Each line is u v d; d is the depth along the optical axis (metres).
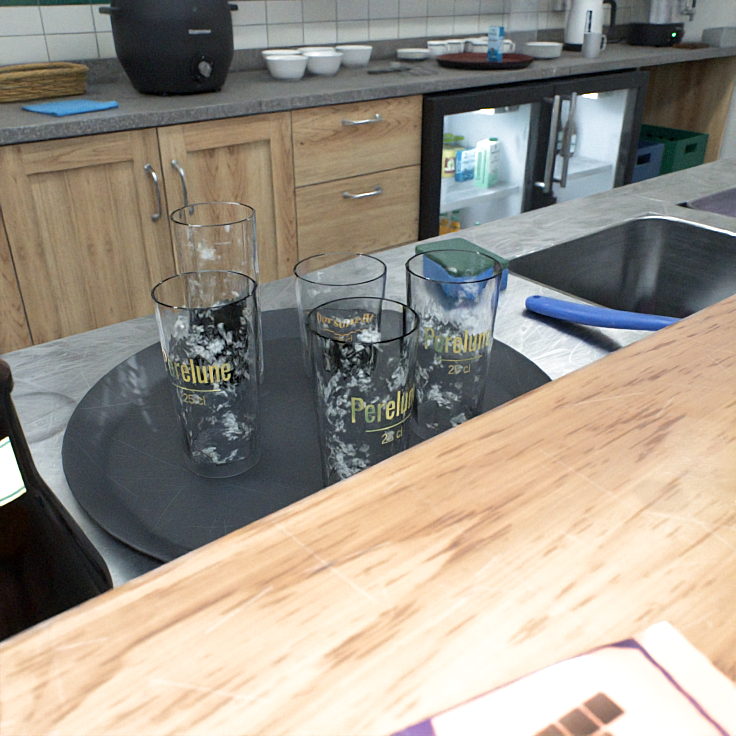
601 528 0.179
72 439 0.499
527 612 0.156
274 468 0.497
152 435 0.533
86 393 0.551
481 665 0.144
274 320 0.681
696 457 0.205
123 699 0.137
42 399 0.586
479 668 0.143
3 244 1.716
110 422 0.543
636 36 3.386
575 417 0.224
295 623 0.153
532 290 0.786
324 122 2.144
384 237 2.457
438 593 0.160
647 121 3.923
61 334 1.892
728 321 0.285
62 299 1.860
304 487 0.479
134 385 0.586
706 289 1.006
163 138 1.862
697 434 0.216
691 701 0.131
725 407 0.229
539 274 0.923
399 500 0.189
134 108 1.855
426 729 0.121
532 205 2.816
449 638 0.150
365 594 0.160
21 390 0.599
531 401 0.232
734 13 3.450
